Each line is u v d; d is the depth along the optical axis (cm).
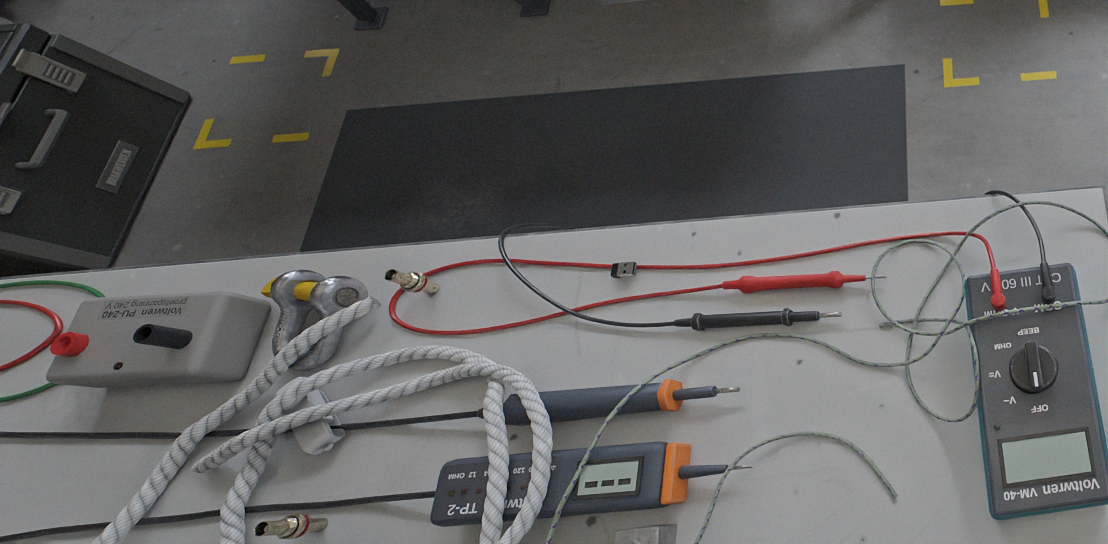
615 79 162.3
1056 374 38.4
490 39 167.7
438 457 42.2
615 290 46.0
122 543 40.7
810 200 148.6
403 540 40.4
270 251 147.6
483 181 152.3
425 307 45.9
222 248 148.1
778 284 44.7
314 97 162.4
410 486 41.6
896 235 47.0
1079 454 37.2
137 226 150.6
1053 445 37.4
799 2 169.7
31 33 136.7
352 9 164.8
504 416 40.9
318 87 163.5
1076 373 38.9
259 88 163.8
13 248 132.3
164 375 41.5
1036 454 37.3
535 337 44.9
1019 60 161.5
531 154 154.6
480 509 38.4
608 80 162.2
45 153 135.2
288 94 163.0
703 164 152.6
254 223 150.2
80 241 142.0
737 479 41.3
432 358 44.5
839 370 43.6
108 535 39.3
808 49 164.2
